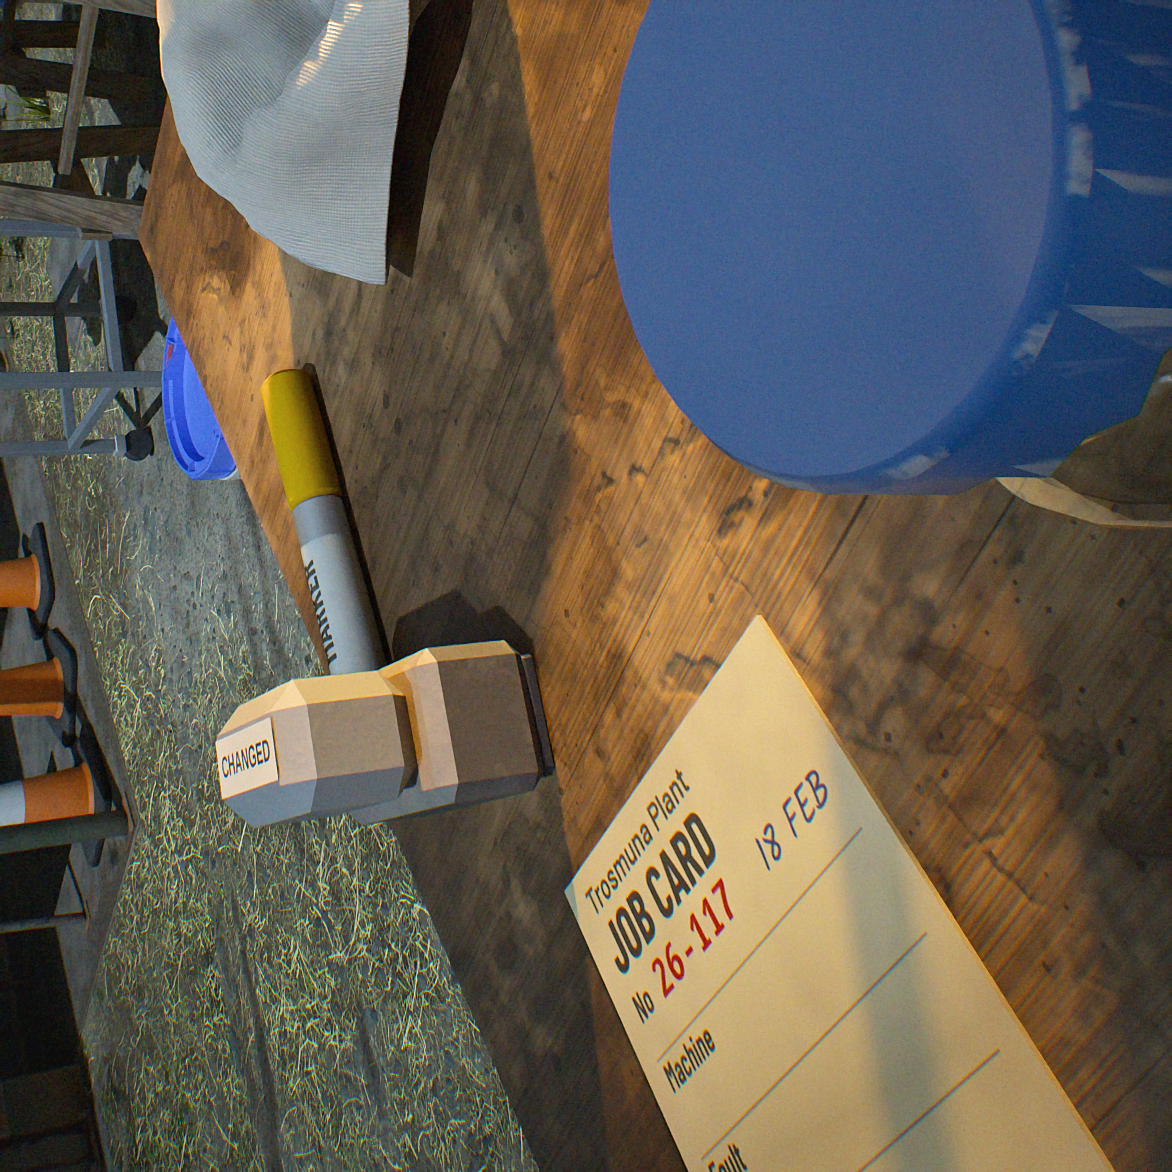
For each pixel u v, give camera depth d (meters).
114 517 3.715
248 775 0.354
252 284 0.553
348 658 0.435
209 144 0.430
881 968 0.262
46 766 4.268
